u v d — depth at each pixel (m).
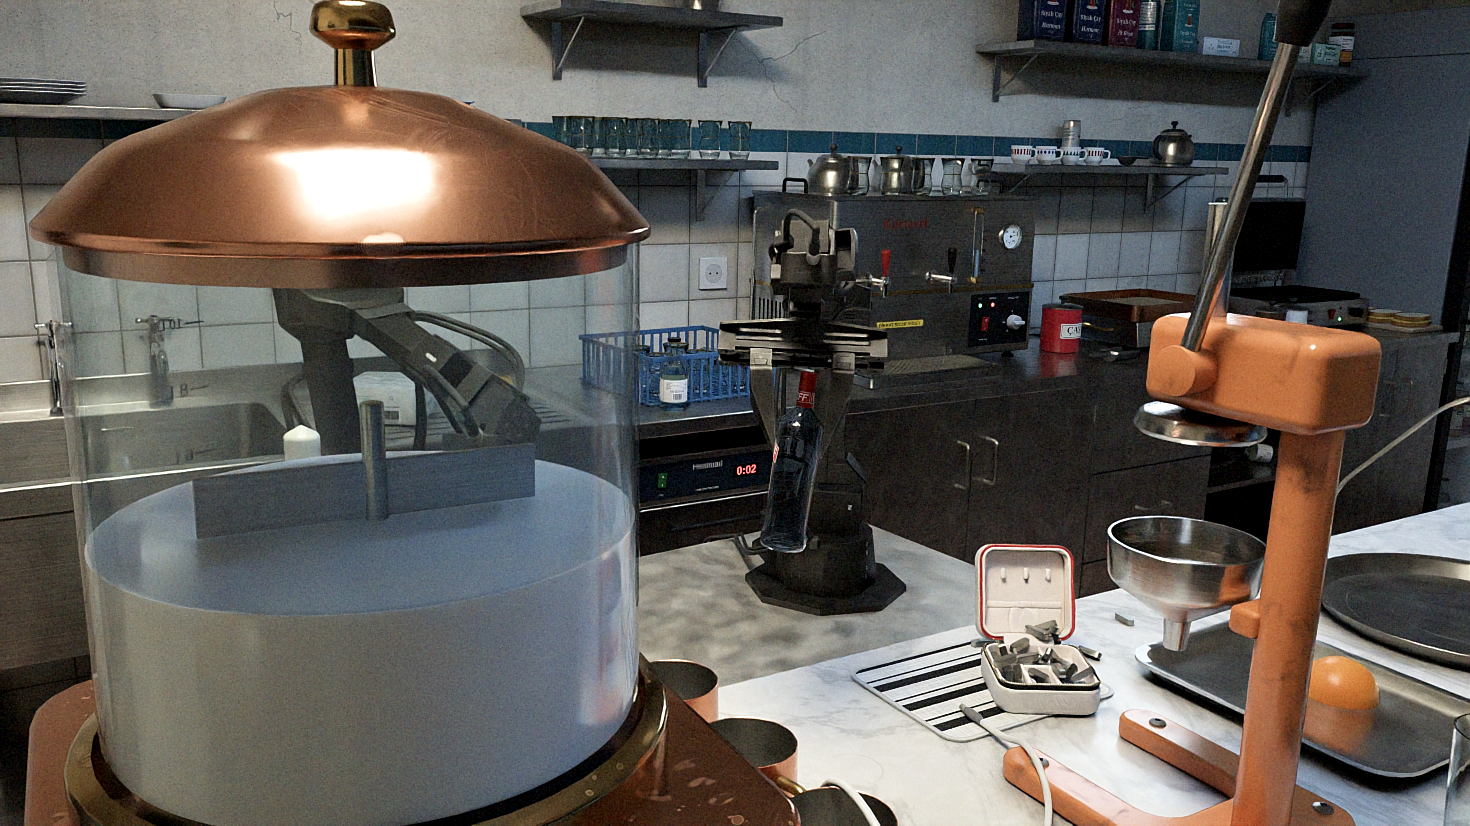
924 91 3.410
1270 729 0.882
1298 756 0.891
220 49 2.453
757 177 3.180
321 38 0.545
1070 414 3.081
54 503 1.907
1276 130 4.257
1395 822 0.978
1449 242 3.959
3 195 2.309
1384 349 3.738
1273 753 0.885
